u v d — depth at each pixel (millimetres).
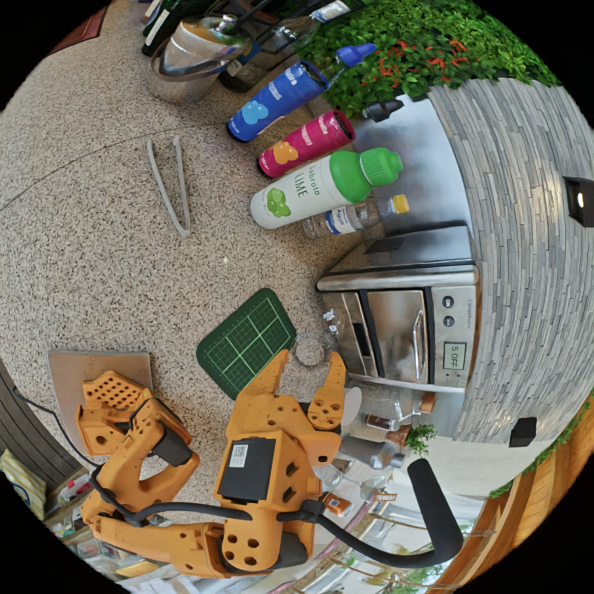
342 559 1260
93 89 117
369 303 393
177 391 265
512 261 358
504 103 159
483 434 601
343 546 1506
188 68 169
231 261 339
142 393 194
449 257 301
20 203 87
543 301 307
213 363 307
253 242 370
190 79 190
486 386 541
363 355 462
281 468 71
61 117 95
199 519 228
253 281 368
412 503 1756
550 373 305
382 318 379
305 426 102
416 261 342
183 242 284
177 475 119
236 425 108
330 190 255
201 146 293
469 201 384
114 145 189
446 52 161
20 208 89
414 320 336
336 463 437
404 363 392
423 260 334
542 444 306
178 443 133
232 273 340
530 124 133
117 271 217
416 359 332
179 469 125
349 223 382
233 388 327
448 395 702
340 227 400
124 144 200
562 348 256
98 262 197
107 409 147
